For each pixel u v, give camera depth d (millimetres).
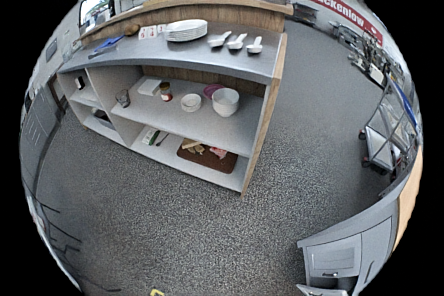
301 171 1213
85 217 946
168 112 855
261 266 845
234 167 1109
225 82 922
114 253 828
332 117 1538
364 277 169
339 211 1003
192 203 1095
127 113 864
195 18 639
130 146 1193
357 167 1203
